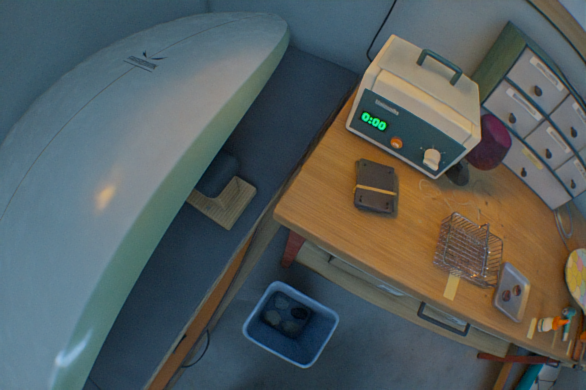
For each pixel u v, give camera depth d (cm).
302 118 53.2
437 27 40.8
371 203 31.9
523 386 48.8
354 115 34.7
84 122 24.7
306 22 59.1
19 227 16.3
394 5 40.9
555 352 20.3
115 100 27.1
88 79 29.5
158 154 23.8
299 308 103.3
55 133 23.3
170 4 54.0
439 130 27.9
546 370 46.0
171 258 37.5
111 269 18.0
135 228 20.3
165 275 36.1
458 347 96.6
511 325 25.6
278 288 88.2
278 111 53.6
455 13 35.2
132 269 19.4
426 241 32.2
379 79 27.6
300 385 88.3
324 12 53.7
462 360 92.4
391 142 34.2
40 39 24.1
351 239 31.7
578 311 24.0
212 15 48.1
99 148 23.0
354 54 60.7
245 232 41.0
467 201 36.0
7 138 22.0
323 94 57.5
